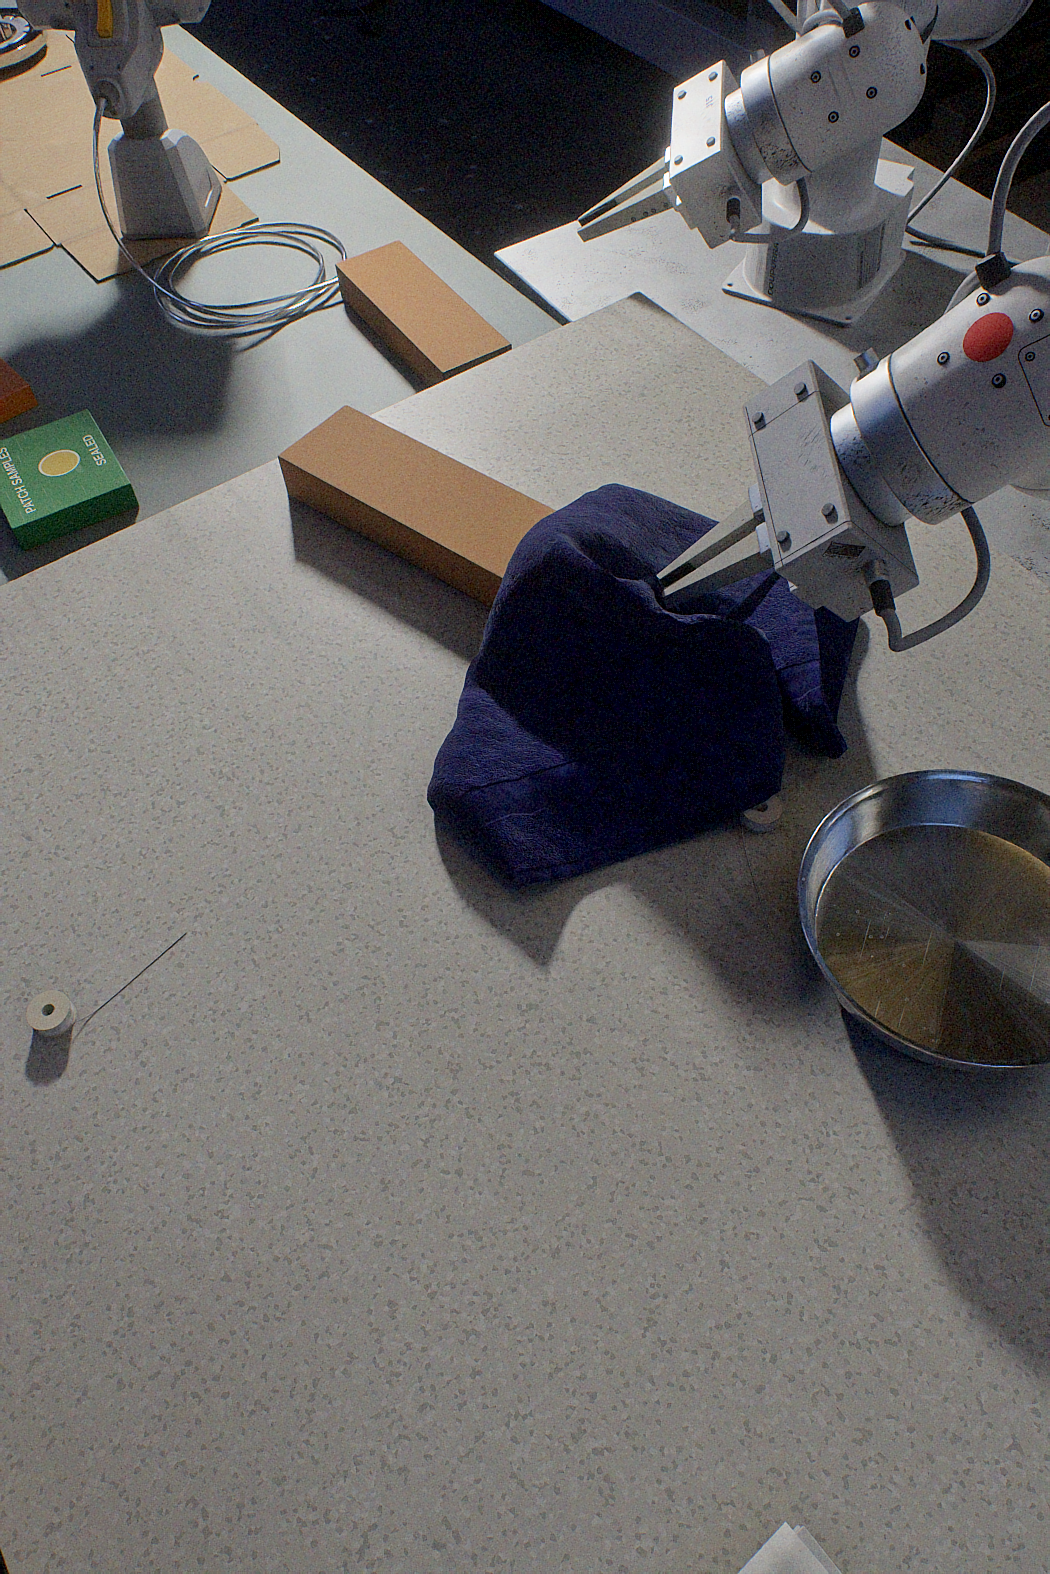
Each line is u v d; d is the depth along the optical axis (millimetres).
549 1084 537
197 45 1350
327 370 986
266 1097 541
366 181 1157
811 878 554
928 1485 440
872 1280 482
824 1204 500
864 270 1048
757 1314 477
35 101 1287
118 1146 532
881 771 625
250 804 636
